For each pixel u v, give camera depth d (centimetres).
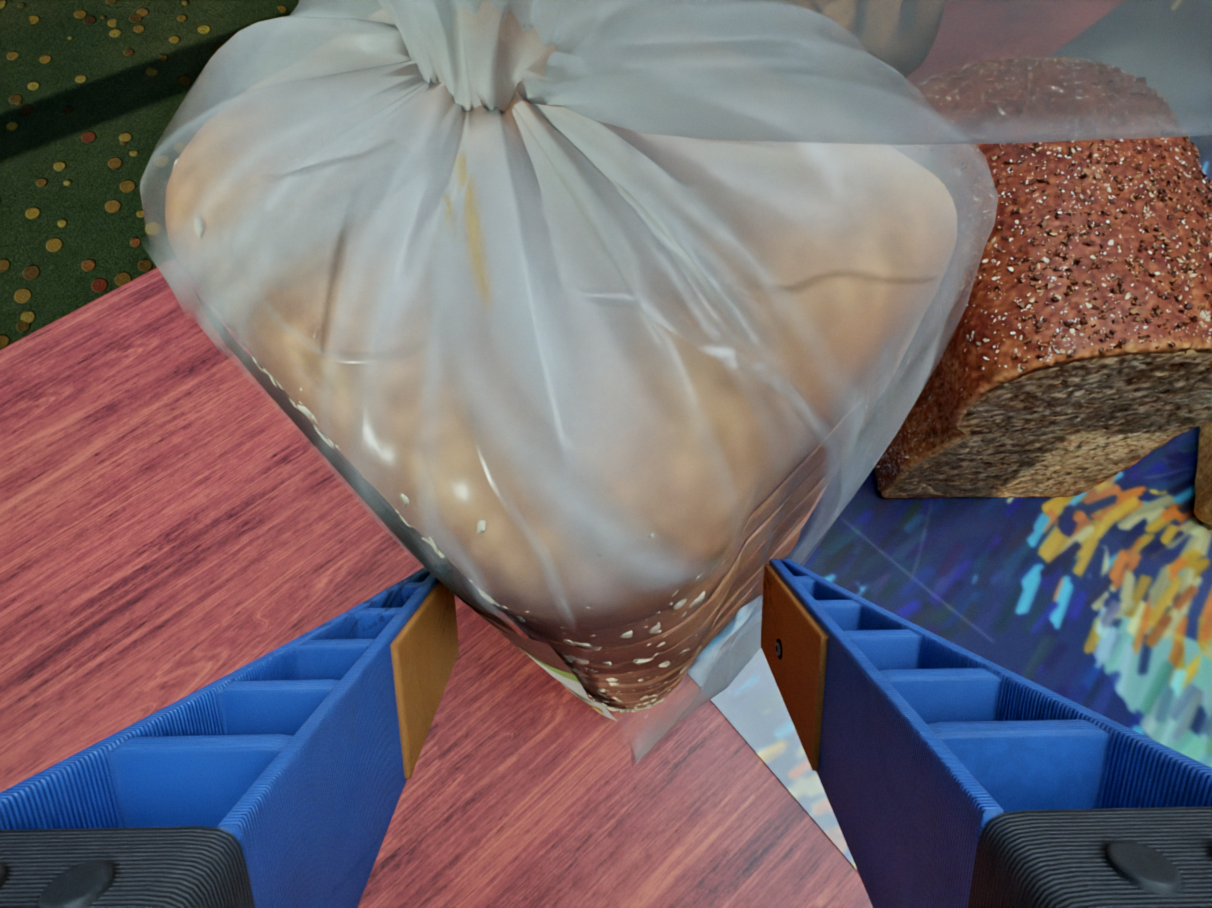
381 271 7.4
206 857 5.1
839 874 26.3
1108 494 33.1
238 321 9.1
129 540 32.7
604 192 7.4
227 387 36.6
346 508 33.4
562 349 7.0
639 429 7.4
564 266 7.3
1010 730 6.6
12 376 37.0
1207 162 43.2
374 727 8.4
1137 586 31.0
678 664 14.3
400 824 27.2
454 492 7.5
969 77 27.3
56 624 31.0
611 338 7.6
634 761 28.2
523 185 7.6
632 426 7.4
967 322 24.3
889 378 11.8
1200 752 27.9
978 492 32.5
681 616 9.5
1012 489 32.1
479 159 7.6
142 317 38.7
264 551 32.4
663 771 28.0
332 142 8.0
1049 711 7.2
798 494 11.3
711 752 28.3
